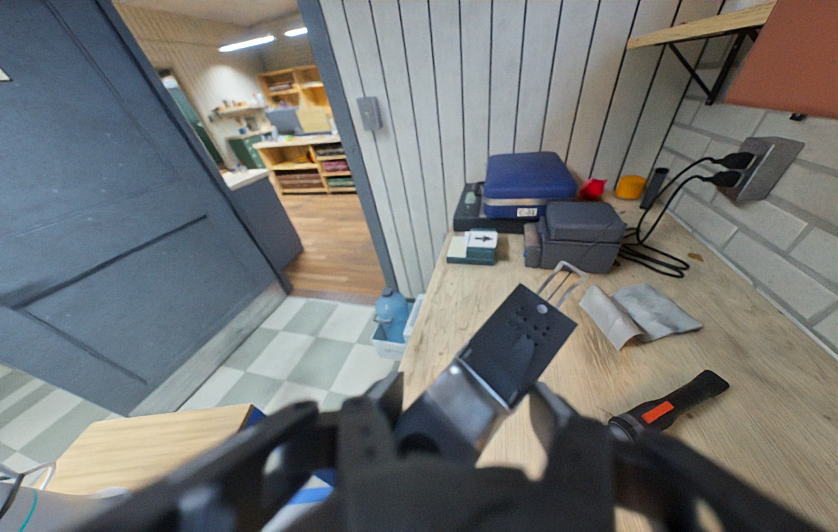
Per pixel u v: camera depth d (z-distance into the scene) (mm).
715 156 622
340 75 935
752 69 243
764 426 321
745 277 532
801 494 271
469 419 113
